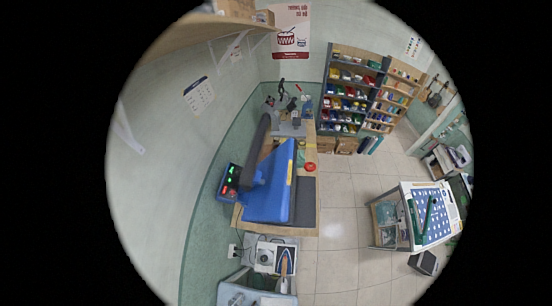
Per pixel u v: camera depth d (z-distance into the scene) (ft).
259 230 2.532
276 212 1.266
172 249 0.962
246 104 3.219
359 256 3.910
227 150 2.537
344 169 6.267
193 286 1.080
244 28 0.920
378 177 5.922
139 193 0.665
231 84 2.236
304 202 2.546
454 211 2.043
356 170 6.213
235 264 2.686
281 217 1.175
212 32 0.640
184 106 1.189
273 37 2.552
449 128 3.355
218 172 2.237
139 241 0.552
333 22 1.957
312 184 2.768
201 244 1.563
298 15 1.904
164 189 1.005
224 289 1.591
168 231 0.975
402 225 2.520
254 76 3.398
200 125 1.593
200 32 0.481
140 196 0.674
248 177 0.824
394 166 6.285
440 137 4.117
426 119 6.581
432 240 1.806
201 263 1.442
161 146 0.945
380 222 3.938
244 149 3.477
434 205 2.368
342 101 4.180
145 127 0.699
